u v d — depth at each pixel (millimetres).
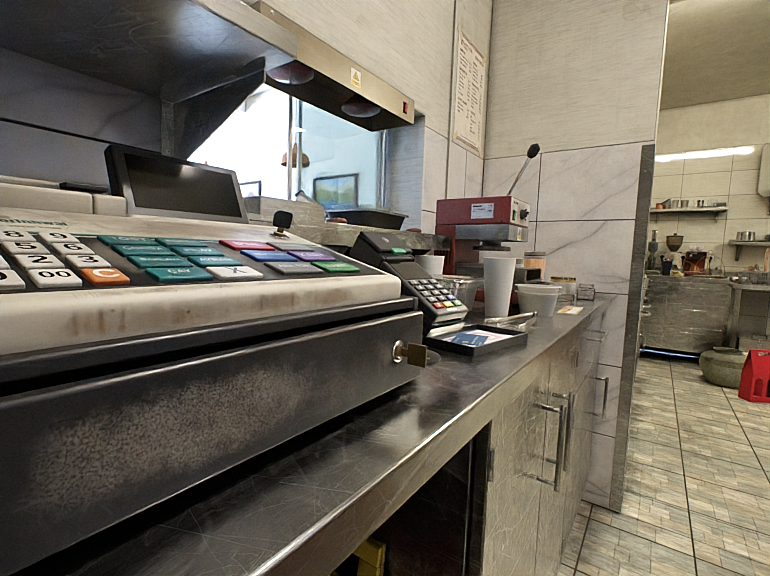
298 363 290
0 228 270
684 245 4399
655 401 2969
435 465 346
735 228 4144
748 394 3033
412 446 319
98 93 606
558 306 1262
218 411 238
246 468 280
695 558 1411
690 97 4090
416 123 1439
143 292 228
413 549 603
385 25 1182
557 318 1013
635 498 1754
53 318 190
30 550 169
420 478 324
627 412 1610
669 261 4086
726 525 1592
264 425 268
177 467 220
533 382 711
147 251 290
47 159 562
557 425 952
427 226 1495
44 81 553
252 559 198
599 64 1602
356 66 1036
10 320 177
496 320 855
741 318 4155
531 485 767
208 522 224
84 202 369
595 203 1638
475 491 548
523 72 1775
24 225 289
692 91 3945
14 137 532
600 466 1681
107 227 340
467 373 520
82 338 200
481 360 586
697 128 4279
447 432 361
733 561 1402
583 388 1300
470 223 1243
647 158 1525
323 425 353
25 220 300
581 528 1547
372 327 363
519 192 1814
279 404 278
